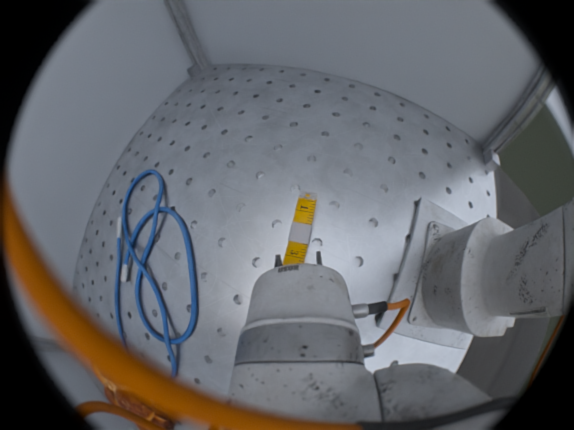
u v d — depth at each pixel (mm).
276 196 235
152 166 280
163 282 211
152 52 235
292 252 187
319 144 255
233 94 322
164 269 217
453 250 132
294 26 230
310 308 98
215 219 233
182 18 216
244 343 79
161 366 167
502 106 133
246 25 248
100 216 264
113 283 214
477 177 216
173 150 285
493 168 209
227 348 179
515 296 52
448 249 141
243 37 282
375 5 134
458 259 118
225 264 213
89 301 204
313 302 102
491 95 138
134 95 268
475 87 154
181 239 228
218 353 177
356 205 222
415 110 269
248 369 63
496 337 592
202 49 336
